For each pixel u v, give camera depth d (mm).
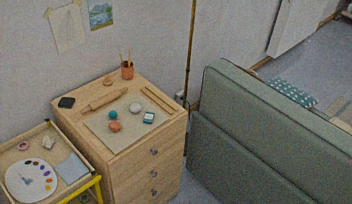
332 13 3950
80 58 1558
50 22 1337
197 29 2117
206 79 1659
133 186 1565
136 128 1435
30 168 1379
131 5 1602
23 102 1464
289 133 1402
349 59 3382
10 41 1263
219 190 2004
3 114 1424
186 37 2079
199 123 1821
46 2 1280
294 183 1527
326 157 1312
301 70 3194
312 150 1350
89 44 1550
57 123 1646
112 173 1360
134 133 1414
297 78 3096
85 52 1559
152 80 2074
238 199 1886
